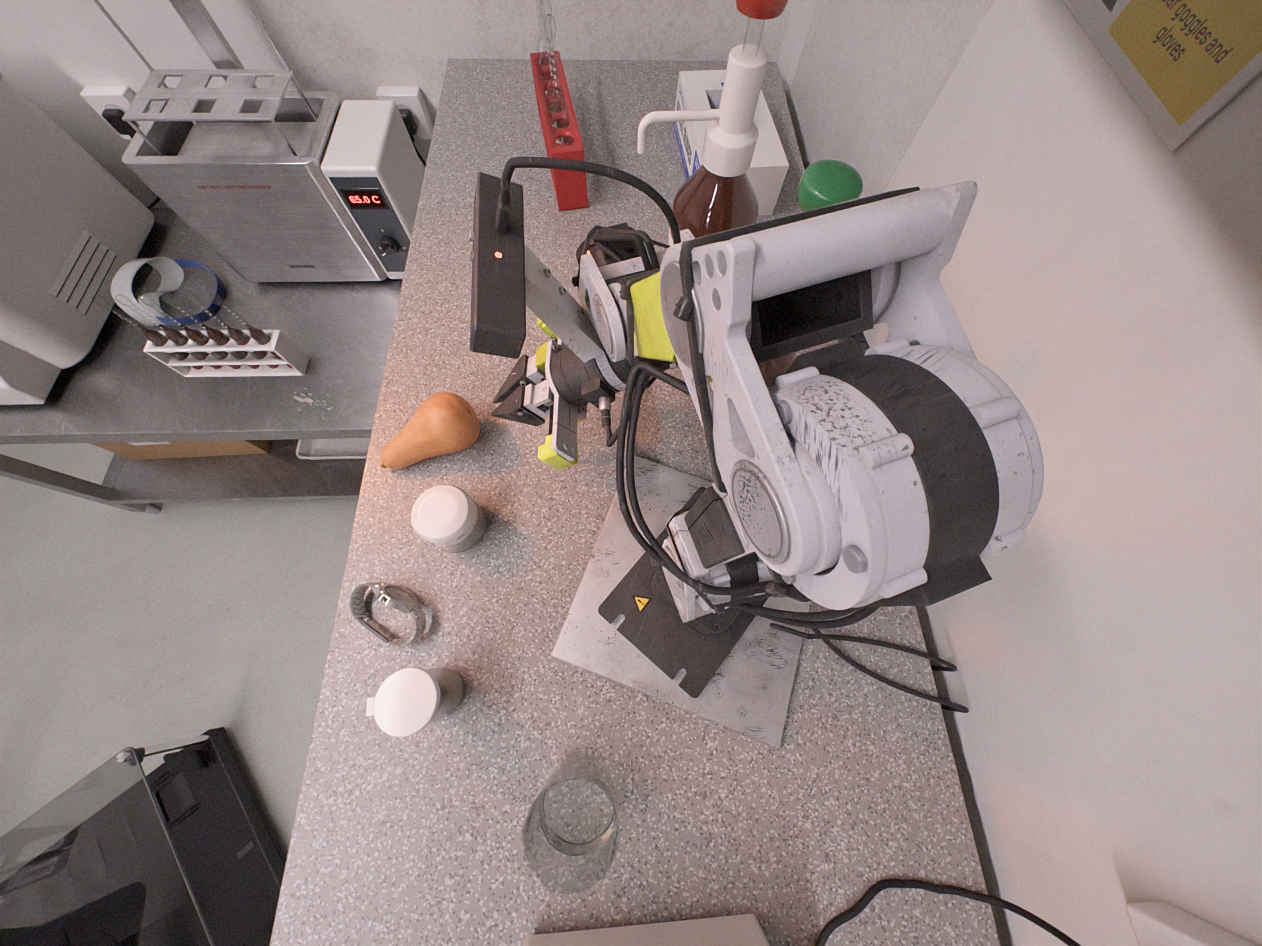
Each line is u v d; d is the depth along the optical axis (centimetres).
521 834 39.0
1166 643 29.2
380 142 76.1
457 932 36.5
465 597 46.1
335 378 88.8
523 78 78.6
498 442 52.7
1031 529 38.7
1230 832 26.2
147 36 79.6
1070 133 34.7
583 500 50.3
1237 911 26.0
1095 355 33.2
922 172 51.3
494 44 82.4
